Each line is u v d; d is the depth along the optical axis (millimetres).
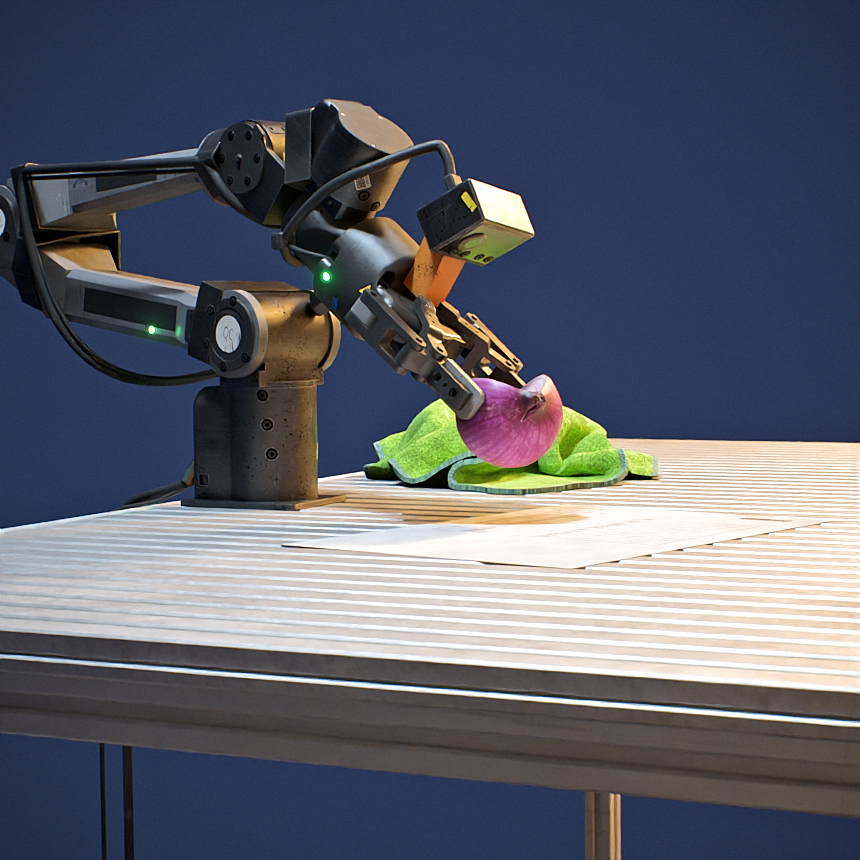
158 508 1461
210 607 965
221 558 1164
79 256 1618
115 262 1666
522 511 1405
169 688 881
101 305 1566
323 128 1403
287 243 1413
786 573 1064
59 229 1604
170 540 1257
